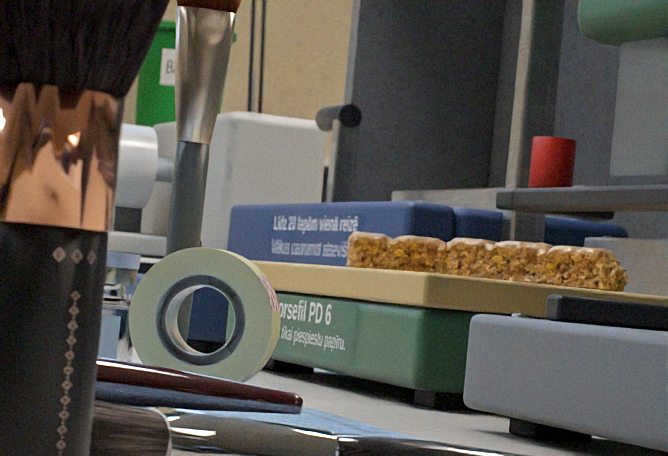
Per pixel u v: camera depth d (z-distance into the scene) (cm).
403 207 124.9
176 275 72.6
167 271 72.6
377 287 89.2
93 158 35.9
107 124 36.1
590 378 65.4
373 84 171.8
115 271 79.0
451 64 174.4
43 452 35.4
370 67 171.7
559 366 67.5
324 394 88.9
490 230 126.1
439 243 103.6
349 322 91.9
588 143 158.7
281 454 45.9
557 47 125.6
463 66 174.9
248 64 318.9
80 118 35.6
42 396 35.4
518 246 95.3
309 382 98.5
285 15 321.2
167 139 218.3
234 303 72.9
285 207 146.6
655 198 97.0
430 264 103.6
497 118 175.5
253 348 72.1
